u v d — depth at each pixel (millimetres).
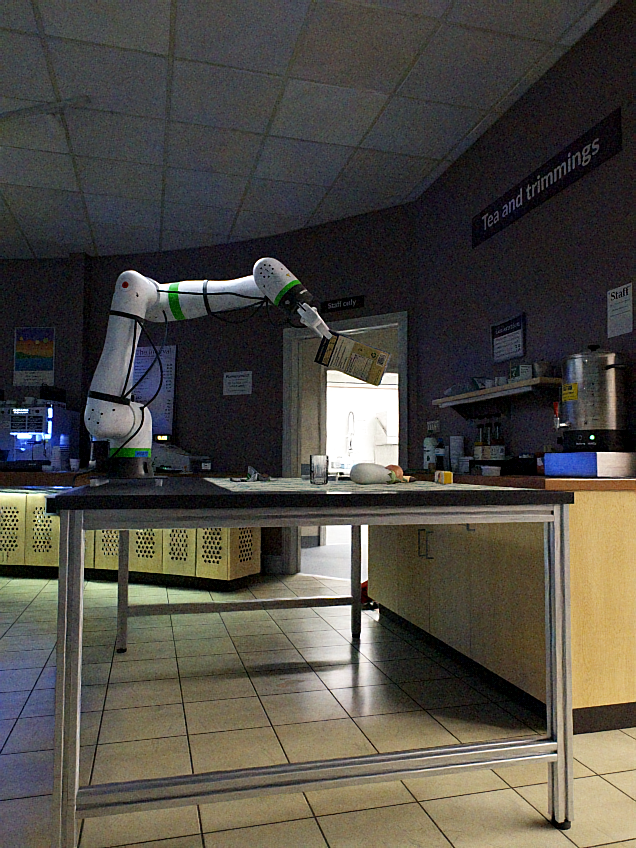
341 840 1571
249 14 2840
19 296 6245
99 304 6147
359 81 3334
